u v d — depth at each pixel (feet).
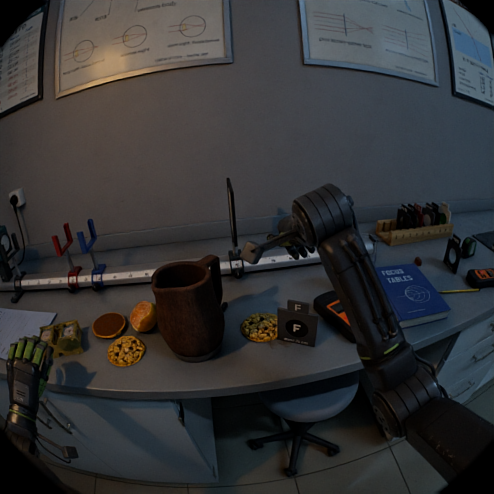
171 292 1.489
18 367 1.060
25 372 1.072
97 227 3.193
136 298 2.382
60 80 2.333
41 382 1.144
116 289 2.506
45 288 2.405
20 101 2.280
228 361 1.749
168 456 2.115
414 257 2.721
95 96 2.547
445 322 1.806
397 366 0.998
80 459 2.215
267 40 2.580
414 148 3.329
